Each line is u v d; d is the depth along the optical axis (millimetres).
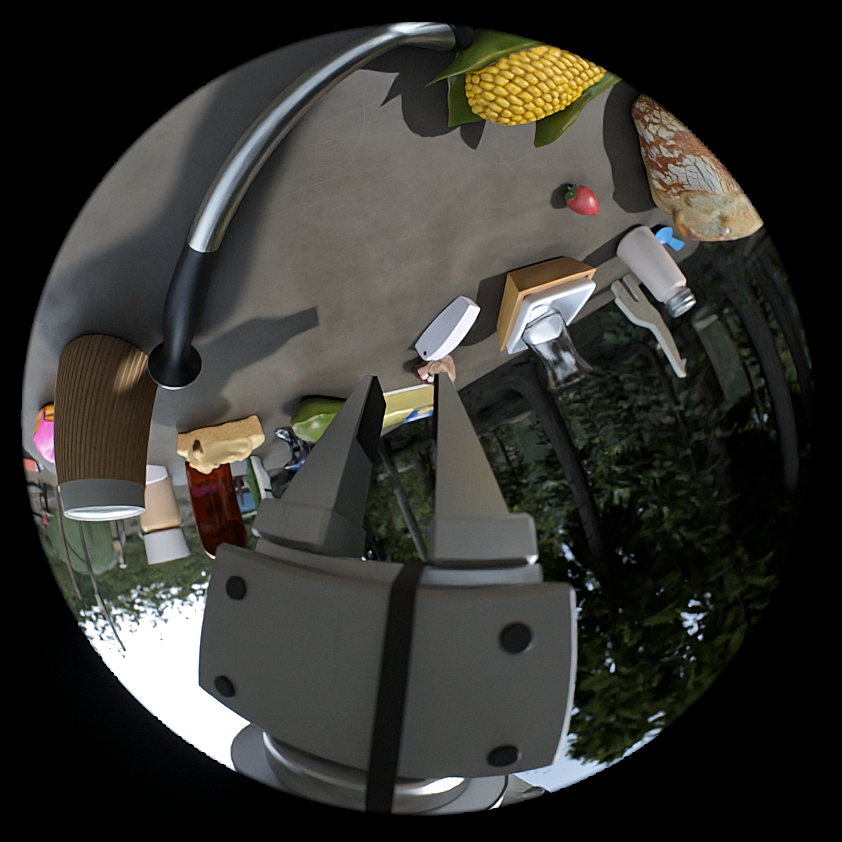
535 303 175
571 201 104
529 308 180
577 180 94
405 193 95
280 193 70
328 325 181
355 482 74
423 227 122
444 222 123
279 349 180
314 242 106
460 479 60
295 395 268
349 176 76
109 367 65
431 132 62
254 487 381
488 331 302
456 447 67
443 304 212
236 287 107
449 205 110
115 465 65
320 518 52
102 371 60
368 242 121
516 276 183
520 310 199
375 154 68
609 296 302
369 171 77
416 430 3469
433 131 61
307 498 60
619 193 100
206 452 221
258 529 51
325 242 109
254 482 384
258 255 96
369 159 70
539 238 154
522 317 199
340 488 63
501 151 76
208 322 116
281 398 259
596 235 155
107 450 61
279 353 185
